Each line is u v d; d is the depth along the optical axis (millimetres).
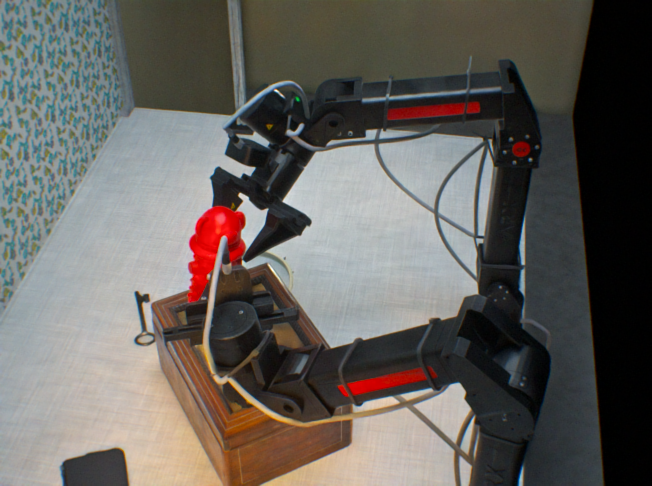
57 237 1685
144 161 1867
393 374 920
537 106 3446
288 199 1770
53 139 1666
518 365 882
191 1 2732
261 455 1236
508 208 1294
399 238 1681
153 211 1743
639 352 1973
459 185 1803
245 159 1175
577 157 3208
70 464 1278
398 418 1366
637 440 1903
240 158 1179
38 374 1431
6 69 1459
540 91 3403
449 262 1631
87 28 1762
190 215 1733
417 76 3444
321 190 1791
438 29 3305
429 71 3422
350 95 1202
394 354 912
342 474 1290
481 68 3380
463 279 1597
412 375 910
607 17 2809
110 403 1387
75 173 1783
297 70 3507
